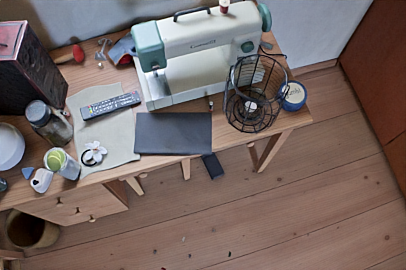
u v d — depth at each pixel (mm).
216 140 1115
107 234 1739
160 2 1206
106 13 1176
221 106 1157
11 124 1147
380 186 1800
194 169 1856
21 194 1058
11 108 1098
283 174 1838
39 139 1125
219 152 1888
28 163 1096
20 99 1034
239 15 958
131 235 1736
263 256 1688
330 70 2065
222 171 1805
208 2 1276
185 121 1137
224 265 1677
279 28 1567
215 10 966
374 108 1784
